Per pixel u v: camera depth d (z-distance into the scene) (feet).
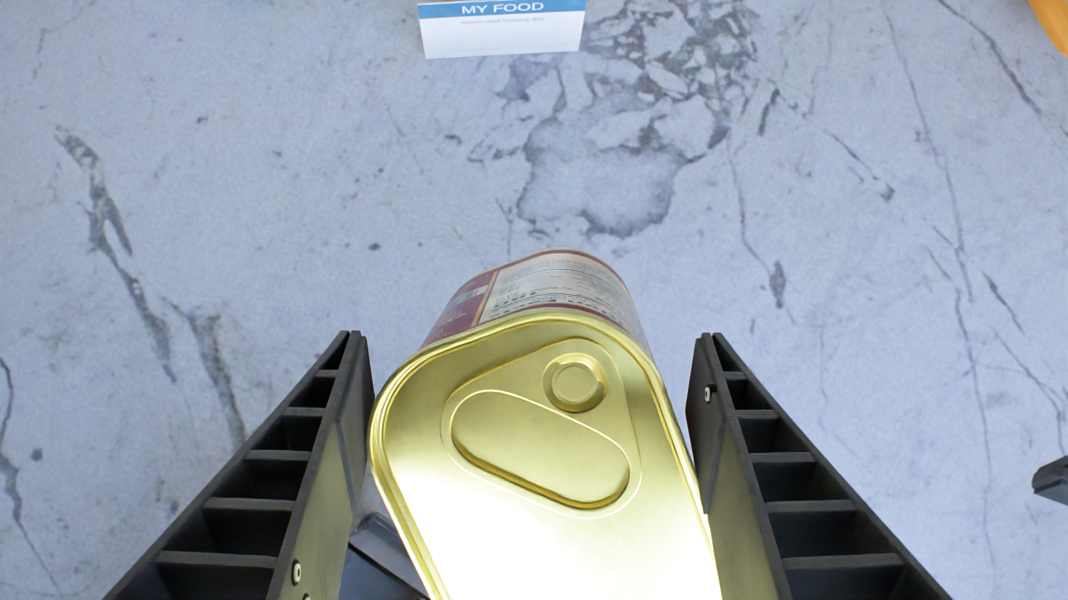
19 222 1.417
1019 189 1.544
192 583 0.364
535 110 1.510
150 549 0.360
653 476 0.520
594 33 1.543
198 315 1.410
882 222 1.513
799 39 1.568
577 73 1.527
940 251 1.511
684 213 1.493
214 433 1.377
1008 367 1.480
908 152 1.541
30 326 1.387
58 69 1.471
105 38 1.487
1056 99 1.585
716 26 1.561
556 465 0.520
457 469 0.523
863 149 1.536
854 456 1.435
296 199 1.455
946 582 1.405
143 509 1.347
